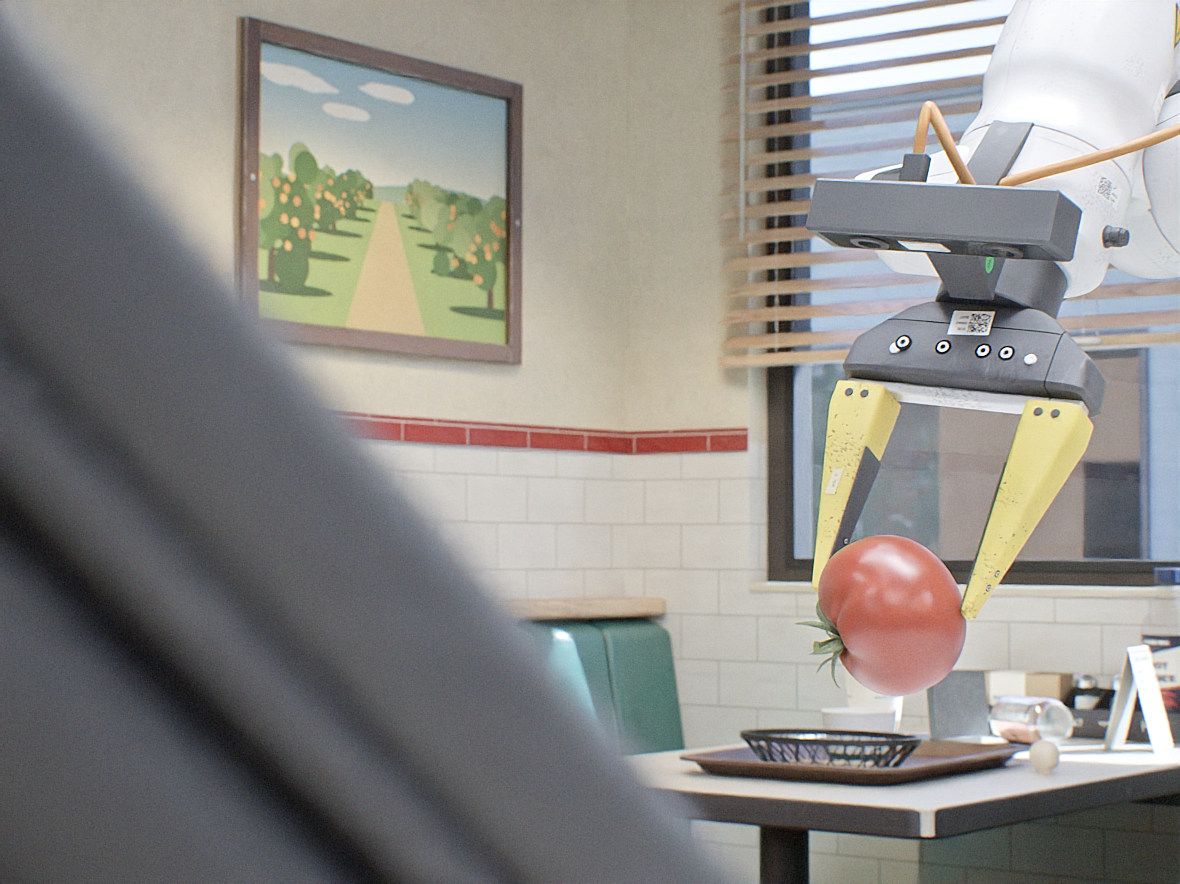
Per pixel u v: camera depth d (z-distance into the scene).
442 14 3.710
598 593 3.985
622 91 4.083
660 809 0.118
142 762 0.091
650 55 4.069
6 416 0.086
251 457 0.095
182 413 0.093
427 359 3.657
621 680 3.824
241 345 0.095
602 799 0.113
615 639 3.834
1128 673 3.212
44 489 0.087
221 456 0.094
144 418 0.092
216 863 0.093
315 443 0.098
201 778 0.094
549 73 3.922
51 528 0.088
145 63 3.214
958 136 3.659
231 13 3.346
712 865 0.121
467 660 0.106
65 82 0.089
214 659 0.094
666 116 4.042
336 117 3.498
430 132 3.666
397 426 3.585
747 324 3.923
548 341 3.898
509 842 0.109
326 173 3.478
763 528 3.937
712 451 3.945
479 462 3.748
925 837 2.489
